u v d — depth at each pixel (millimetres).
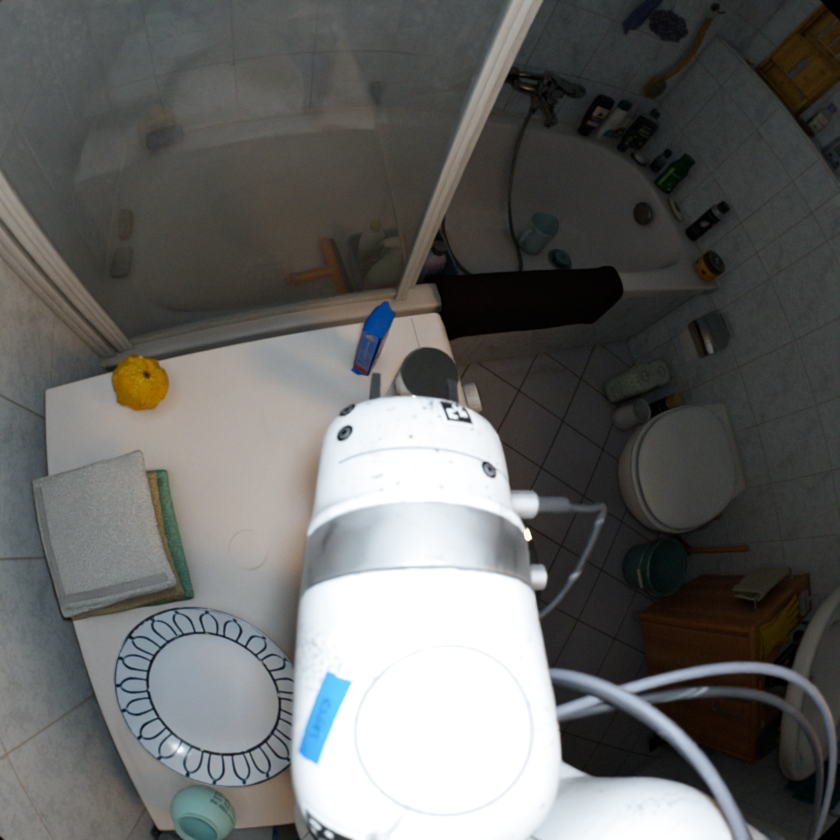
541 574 146
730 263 1097
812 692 88
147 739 331
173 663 384
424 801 70
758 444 1129
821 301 807
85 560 345
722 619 980
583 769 1210
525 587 119
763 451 1112
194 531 435
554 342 1479
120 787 347
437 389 360
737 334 1143
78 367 622
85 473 366
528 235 1424
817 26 446
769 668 95
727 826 61
